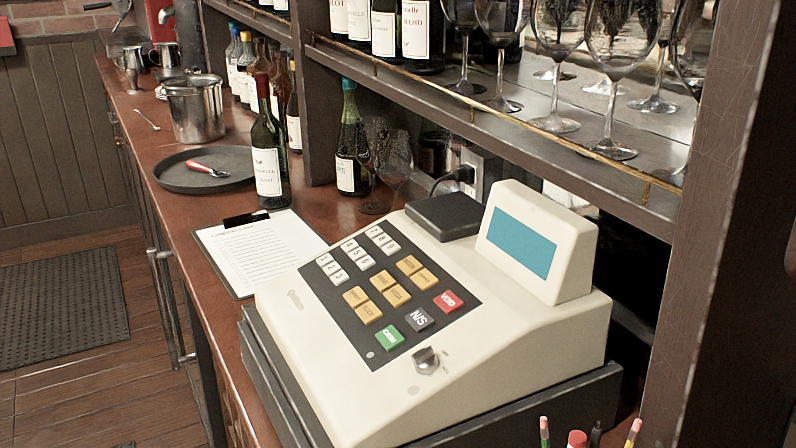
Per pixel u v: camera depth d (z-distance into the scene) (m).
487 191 1.105
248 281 1.156
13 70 2.986
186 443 2.064
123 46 2.685
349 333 0.761
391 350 0.717
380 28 1.175
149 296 2.858
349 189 1.484
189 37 2.498
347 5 1.264
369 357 0.719
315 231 1.335
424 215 0.897
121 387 2.313
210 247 1.276
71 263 3.131
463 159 1.129
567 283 0.714
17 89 3.023
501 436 0.718
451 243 0.859
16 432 2.120
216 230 1.344
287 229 1.342
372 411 0.656
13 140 3.098
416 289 0.790
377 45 1.194
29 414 2.195
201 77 1.924
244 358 0.908
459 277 0.787
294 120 1.722
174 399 2.251
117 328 2.634
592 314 0.727
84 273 3.042
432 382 0.664
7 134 3.076
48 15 2.967
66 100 3.136
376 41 1.193
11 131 3.079
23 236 3.285
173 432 2.108
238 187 1.551
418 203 0.933
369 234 0.912
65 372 2.394
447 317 0.734
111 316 2.713
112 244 3.312
